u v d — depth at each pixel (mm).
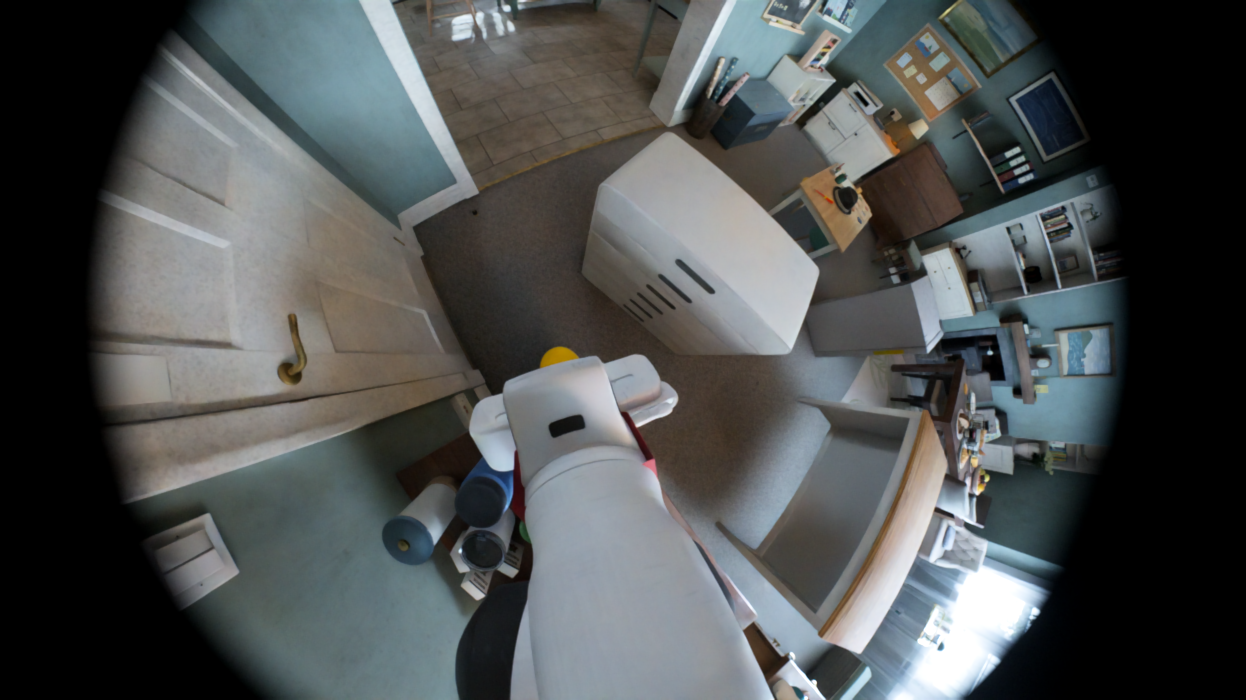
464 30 1793
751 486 1399
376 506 319
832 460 1217
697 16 1037
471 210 1421
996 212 1025
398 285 912
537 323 1368
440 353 993
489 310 1331
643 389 208
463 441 440
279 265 339
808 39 1346
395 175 968
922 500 634
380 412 459
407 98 697
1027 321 940
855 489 960
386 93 625
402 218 1222
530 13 2026
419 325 940
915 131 1413
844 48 1576
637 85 1956
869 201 2103
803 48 1454
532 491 112
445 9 1851
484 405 219
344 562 200
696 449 1387
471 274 1349
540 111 1680
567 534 82
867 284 2063
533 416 122
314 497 223
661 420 1386
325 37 341
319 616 120
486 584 339
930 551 1155
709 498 1336
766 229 699
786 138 2271
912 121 1458
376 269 784
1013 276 1102
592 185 1610
